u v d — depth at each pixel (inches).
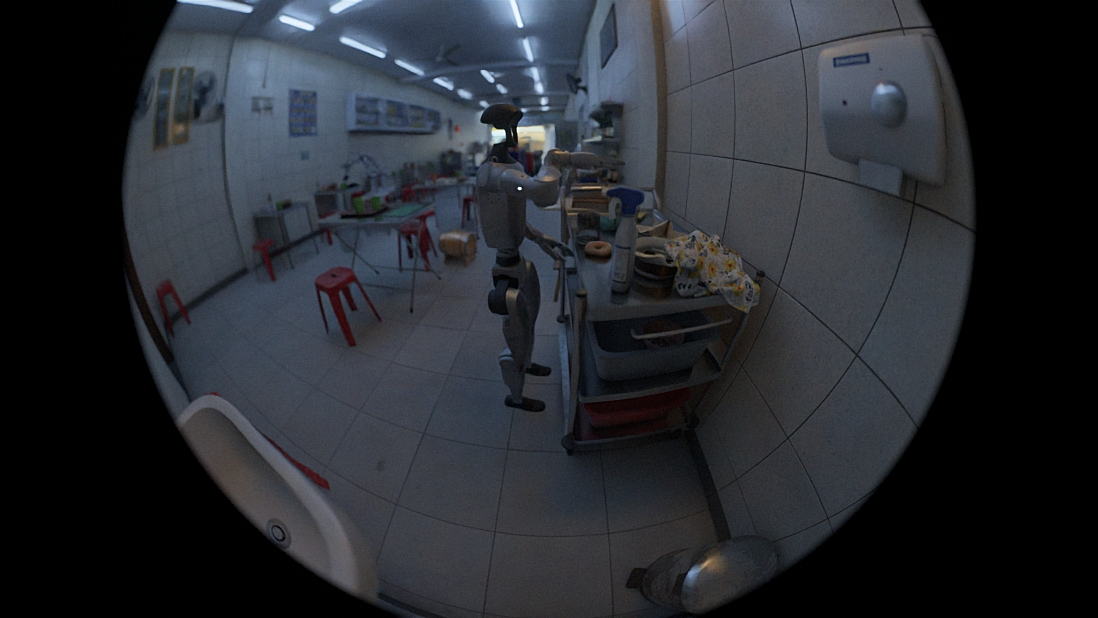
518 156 275.28
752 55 19.00
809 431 7.91
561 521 17.15
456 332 59.79
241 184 62.92
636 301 20.43
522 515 18.11
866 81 4.50
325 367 38.31
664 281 23.24
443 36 139.30
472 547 11.53
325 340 46.82
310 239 119.03
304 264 86.54
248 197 69.42
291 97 91.03
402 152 237.65
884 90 3.26
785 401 12.70
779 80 16.07
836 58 6.25
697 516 13.23
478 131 506.33
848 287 9.42
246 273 65.18
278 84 77.65
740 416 18.40
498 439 31.86
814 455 5.63
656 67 43.22
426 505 17.00
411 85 238.50
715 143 30.39
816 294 12.94
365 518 10.36
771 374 16.13
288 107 90.66
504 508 19.10
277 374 29.14
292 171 102.60
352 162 123.31
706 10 24.76
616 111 83.35
